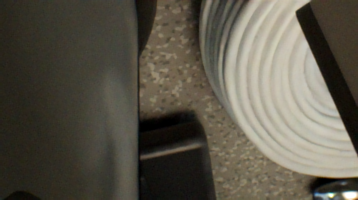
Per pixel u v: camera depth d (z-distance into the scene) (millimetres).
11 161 213
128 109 283
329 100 405
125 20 317
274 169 508
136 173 274
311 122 407
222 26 376
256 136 406
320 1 71
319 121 406
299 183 522
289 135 405
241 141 485
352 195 535
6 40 244
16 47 245
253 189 515
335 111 414
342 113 62
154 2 380
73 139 235
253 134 405
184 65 438
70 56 259
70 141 234
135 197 263
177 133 442
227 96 389
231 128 476
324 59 66
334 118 412
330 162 424
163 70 437
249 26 363
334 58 66
